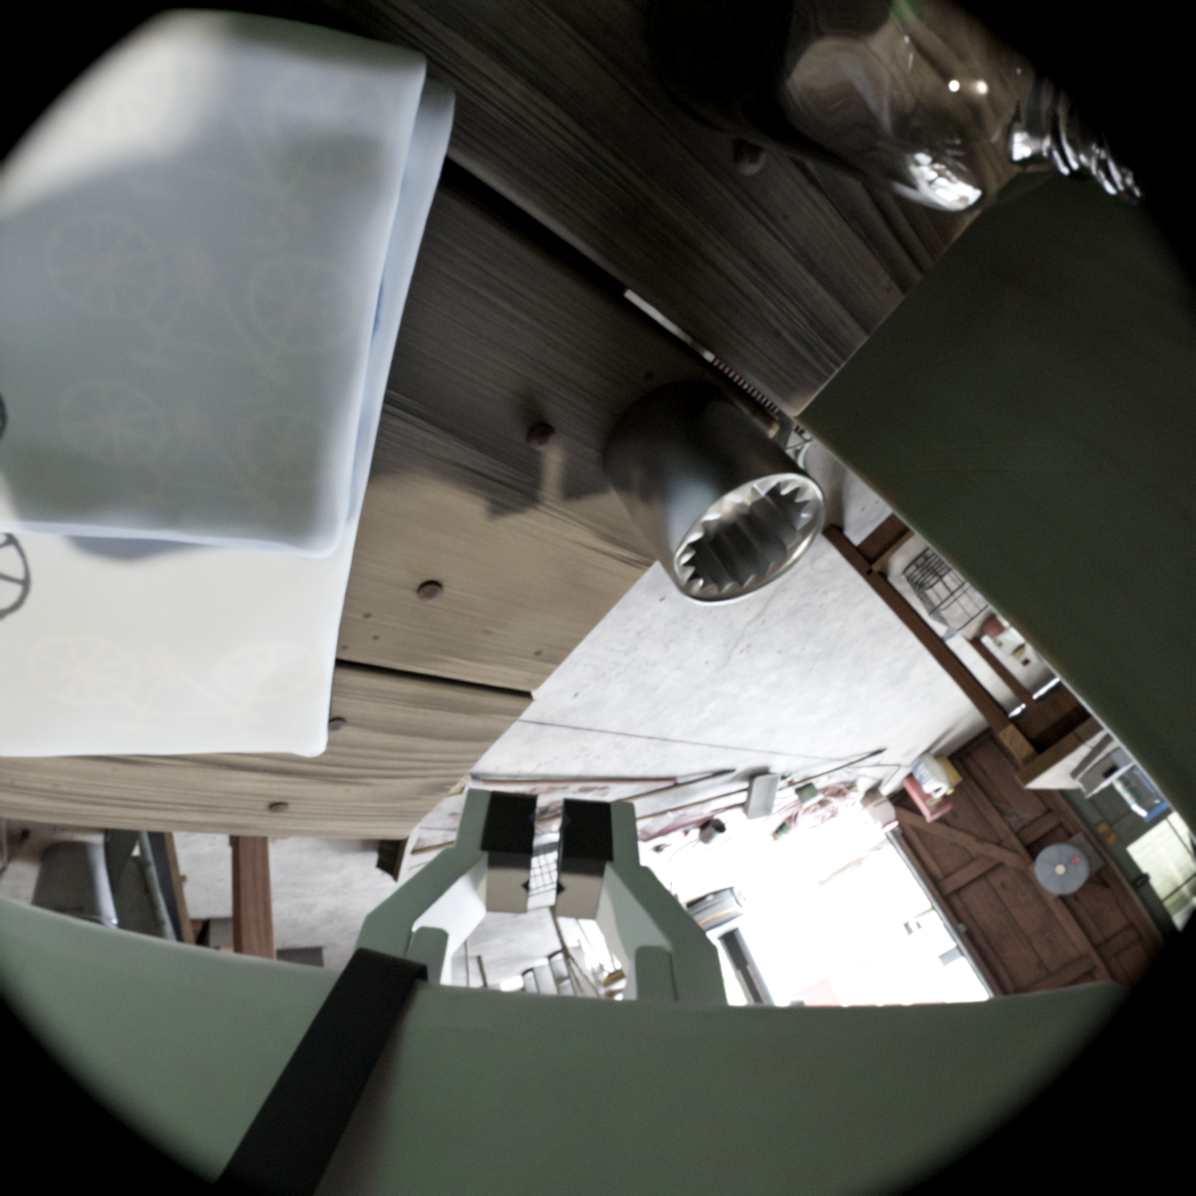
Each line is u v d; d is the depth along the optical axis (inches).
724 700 88.60
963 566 7.11
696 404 6.02
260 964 2.96
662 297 5.61
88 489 4.44
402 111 3.43
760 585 6.39
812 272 5.90
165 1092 2.26
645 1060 2.71
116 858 60.37
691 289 5.64
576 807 4.69
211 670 6.38
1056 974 126.85
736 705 91.10
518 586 7.77
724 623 73.96
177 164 3.25
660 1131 2.42
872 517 68.64
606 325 5.67
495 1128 2.38
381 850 81.84
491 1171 2.22
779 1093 2.58
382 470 5.98
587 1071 2.64
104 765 7.54
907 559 62.22
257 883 64.28
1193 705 5.00
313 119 3.31
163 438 4.43
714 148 4.78
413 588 7.20
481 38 3.77
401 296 4.55
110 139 2.99
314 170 3.51
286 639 6.46
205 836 70.40
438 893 3.82
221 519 4.99
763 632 78.55
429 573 7.12
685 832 125.14
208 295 3.87
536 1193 2.15
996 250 7.55
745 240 5.45
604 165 4.63
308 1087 2.34
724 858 152.39
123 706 6.31
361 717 8.57
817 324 6.37
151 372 4.09
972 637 84.06
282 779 9.01
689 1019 2.93
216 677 6.49
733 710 91.98
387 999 2.84
